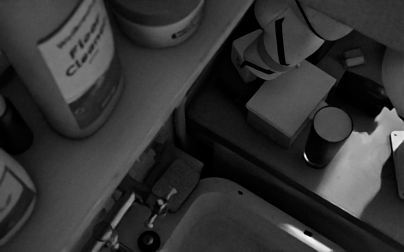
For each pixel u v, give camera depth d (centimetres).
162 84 55.0
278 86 102.5
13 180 44.2
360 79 103.3
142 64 55.9
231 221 120.4
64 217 49.9
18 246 49.0
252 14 116.4
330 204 103.1
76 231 49.5
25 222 49.8
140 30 53.4
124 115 53.7
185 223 112.5
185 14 52.4
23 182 46.1
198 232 122.9
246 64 98.4
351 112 109.0
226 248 124.0
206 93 111.1
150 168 112.2
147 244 105.1
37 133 53.2
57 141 52.8
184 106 107.8
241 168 116.3
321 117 92.7
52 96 44.3
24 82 43.7
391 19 55.4
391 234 99.6
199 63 55.8
